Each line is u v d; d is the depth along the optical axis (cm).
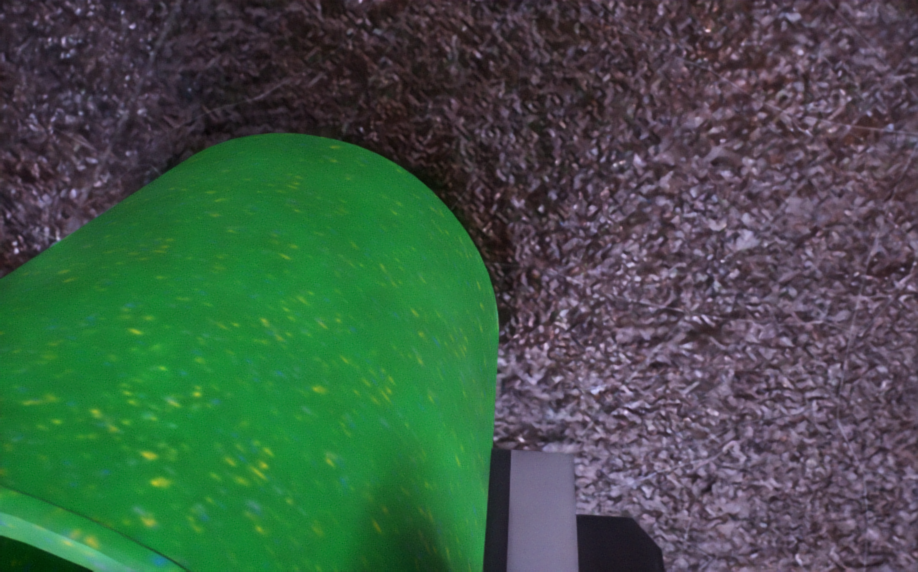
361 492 13.9
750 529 22.4
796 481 22.0
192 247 16.3
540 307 21.5
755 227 20.4
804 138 19.8
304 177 18.9
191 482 12.4
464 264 19.8
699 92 19.7
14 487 11.5
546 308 21.5
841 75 19.3
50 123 21.7
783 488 22.0
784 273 20.6
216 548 11.9
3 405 12.6
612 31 19.6
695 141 20.0
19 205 22.4
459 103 20.4
